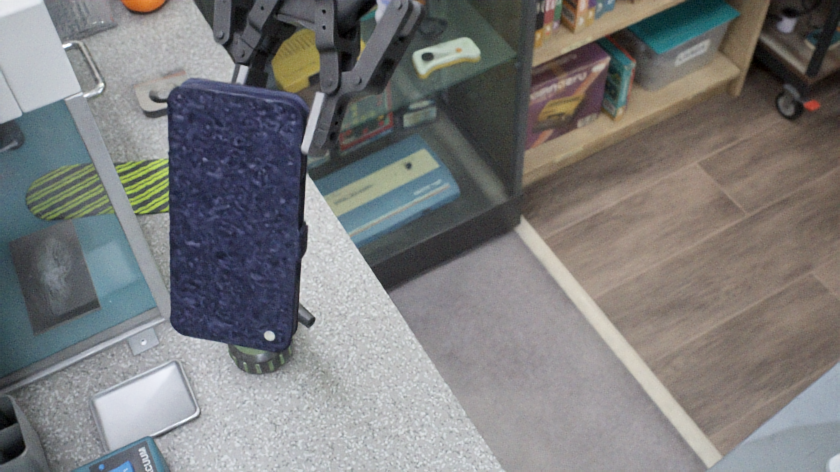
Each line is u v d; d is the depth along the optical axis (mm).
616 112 2221
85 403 967
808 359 1936
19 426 871
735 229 2150
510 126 2050
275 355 963
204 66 1280
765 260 2094
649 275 2081
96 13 1361
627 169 2276
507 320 2023
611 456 1822
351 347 996
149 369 989
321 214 1111
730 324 1995
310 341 1003
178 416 951
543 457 1826
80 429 949
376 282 1047
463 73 2160
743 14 2254
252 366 965
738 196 2210
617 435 1848
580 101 2169
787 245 2117
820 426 1080
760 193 2213
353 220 1970
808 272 2069
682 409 1876
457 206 2044
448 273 2106
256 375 980
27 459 860
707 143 2318
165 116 1223
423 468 909
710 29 2212
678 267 2091
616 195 2227
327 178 2034
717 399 1888
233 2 563
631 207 2202
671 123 2365
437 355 1977
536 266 2108
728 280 2065
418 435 930
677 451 1823
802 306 2015
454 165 2118
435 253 2048
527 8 1659
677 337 1980
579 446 1837
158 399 964
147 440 871
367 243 1983
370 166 2052
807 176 2239
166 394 967
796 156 2280
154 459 859
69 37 1330
